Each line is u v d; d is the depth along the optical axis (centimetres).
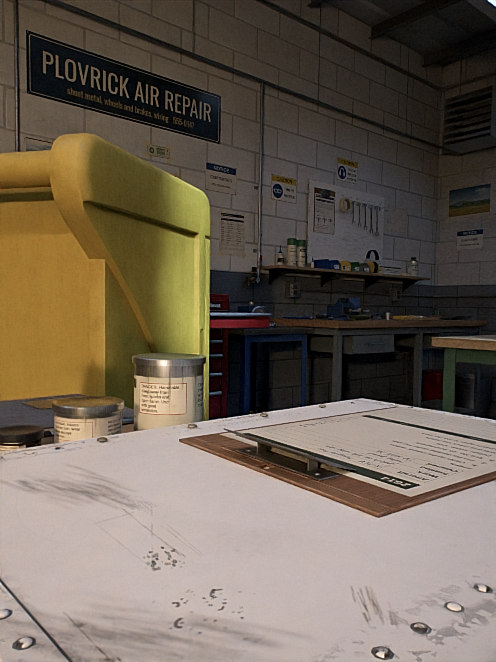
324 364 430.0
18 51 274.1
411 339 428.4
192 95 340.3
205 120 347.3
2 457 45.7
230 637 21.3
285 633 21.6
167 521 32.5
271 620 22.5
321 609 23.4
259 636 21.4
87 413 59.8
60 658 19.8
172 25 329.8
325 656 20.3
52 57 284.6
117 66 307.7
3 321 128.2
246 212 372.6
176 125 333.7
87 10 295.9
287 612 23.1
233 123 362.2
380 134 463.1
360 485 38.8
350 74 434.8
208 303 169.3
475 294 496.2
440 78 516.8
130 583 25.3
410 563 27.7
